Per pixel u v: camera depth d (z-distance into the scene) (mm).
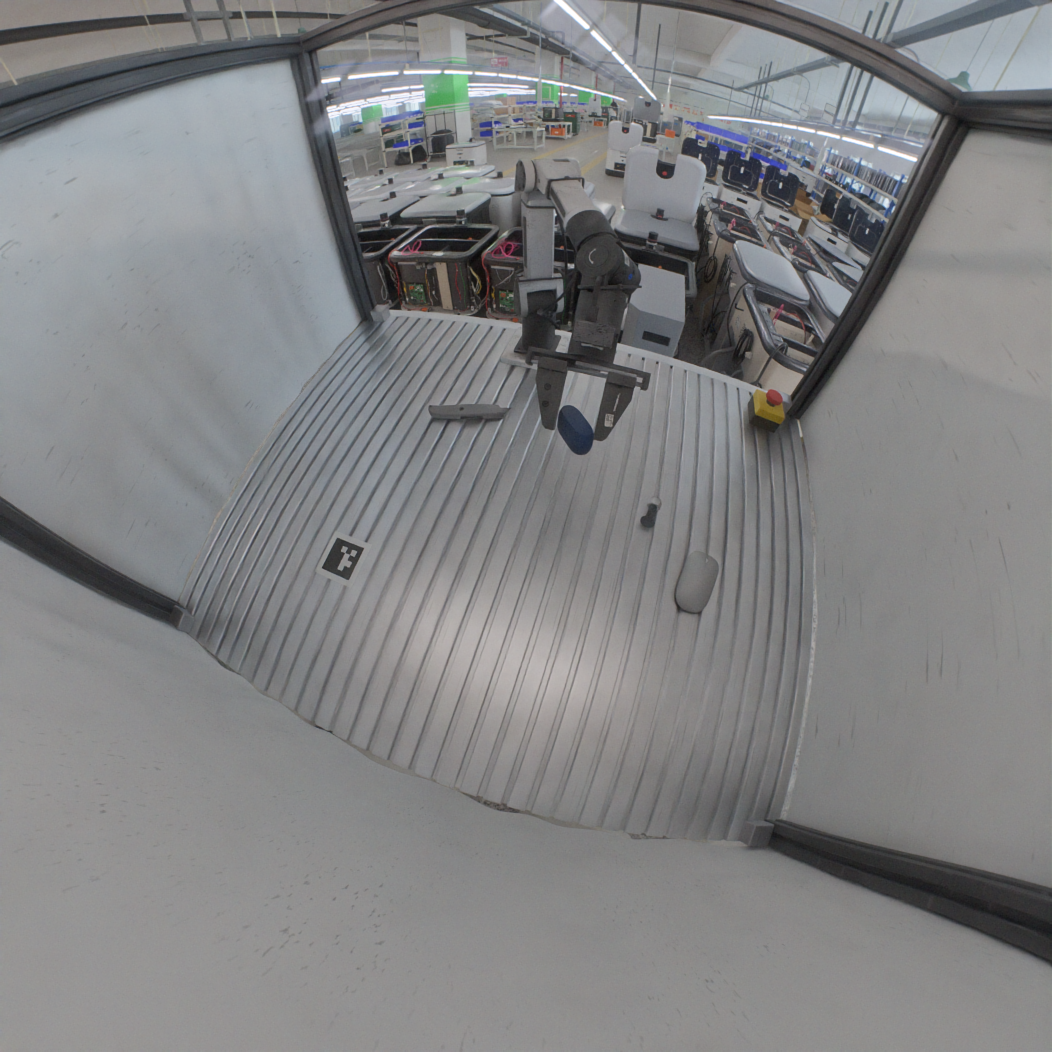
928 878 90
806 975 65
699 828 399
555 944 135
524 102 6347
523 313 689
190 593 558
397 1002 60
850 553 483
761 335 1127
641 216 1877
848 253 3073
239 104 230
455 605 565
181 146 202
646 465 680
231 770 206
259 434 703
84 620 227
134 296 291
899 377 384
